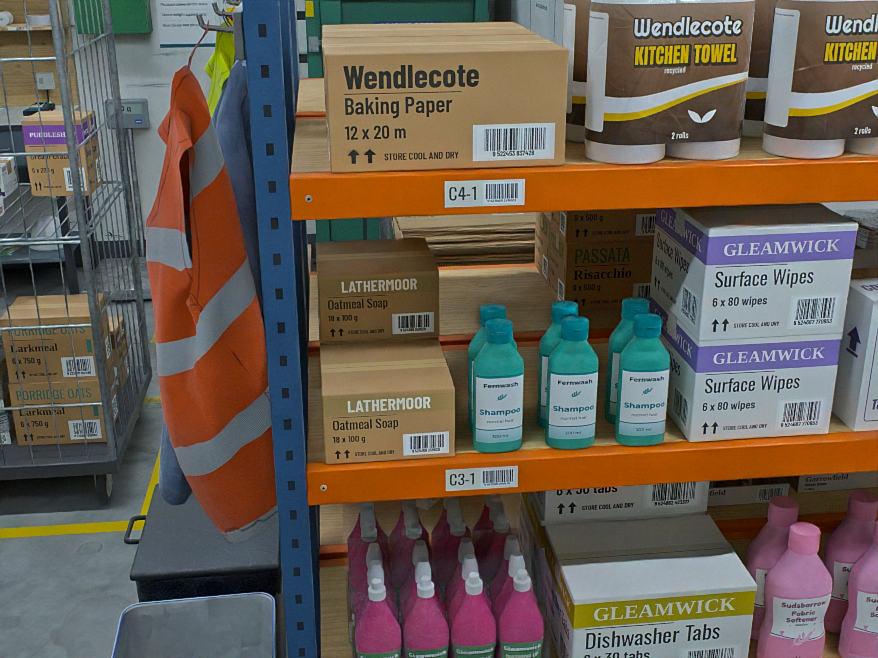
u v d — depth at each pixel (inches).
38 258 215.08
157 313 60.89
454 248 160.73
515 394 62.08
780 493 92.88
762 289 61.22
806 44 56.57
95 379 137.99
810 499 93.57
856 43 56.59
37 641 114.13
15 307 137.87
